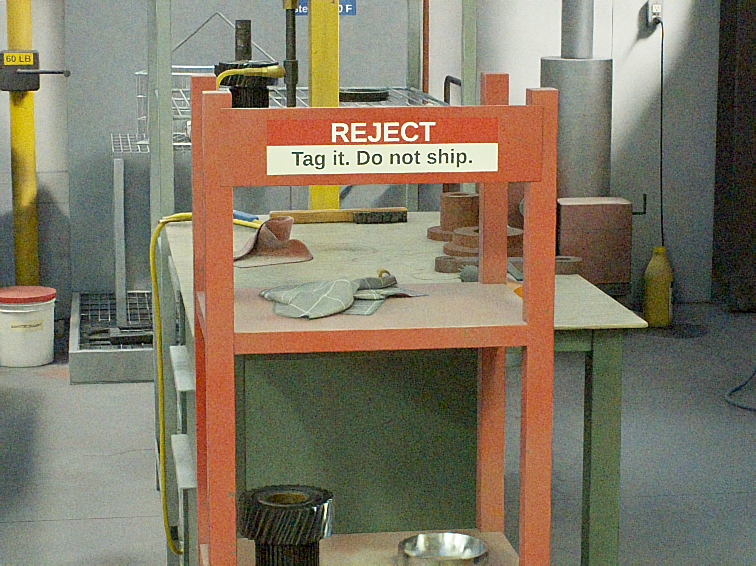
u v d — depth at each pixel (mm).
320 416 3697
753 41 7425
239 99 4385
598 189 7233
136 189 7381
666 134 7687
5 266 7401
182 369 3848
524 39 7540
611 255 7073
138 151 6805
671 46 7629
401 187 7527
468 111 2519
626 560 4590
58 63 7299
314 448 3706
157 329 4068
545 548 2639
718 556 4621
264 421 3683
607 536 3087
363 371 3694
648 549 4673
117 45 7278
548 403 2604
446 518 3769
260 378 3668
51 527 4838
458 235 3633
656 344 7020
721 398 6201
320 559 2814
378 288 2815
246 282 3347
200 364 2836
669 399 6187
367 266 3511
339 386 3692
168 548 4394
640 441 5672
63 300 7456
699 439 5696
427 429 3732
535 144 2539
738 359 6774
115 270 6714
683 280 7801
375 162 2512
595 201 7067
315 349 2547
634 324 3002
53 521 4888
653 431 5787
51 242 7411
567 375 6523
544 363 2594
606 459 3065
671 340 7090
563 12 7202
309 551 2742
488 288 2844
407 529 3761
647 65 7628
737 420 5920
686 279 7803
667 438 5706
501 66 7545
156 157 5007
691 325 7364
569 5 7175
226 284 2513
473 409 3739
